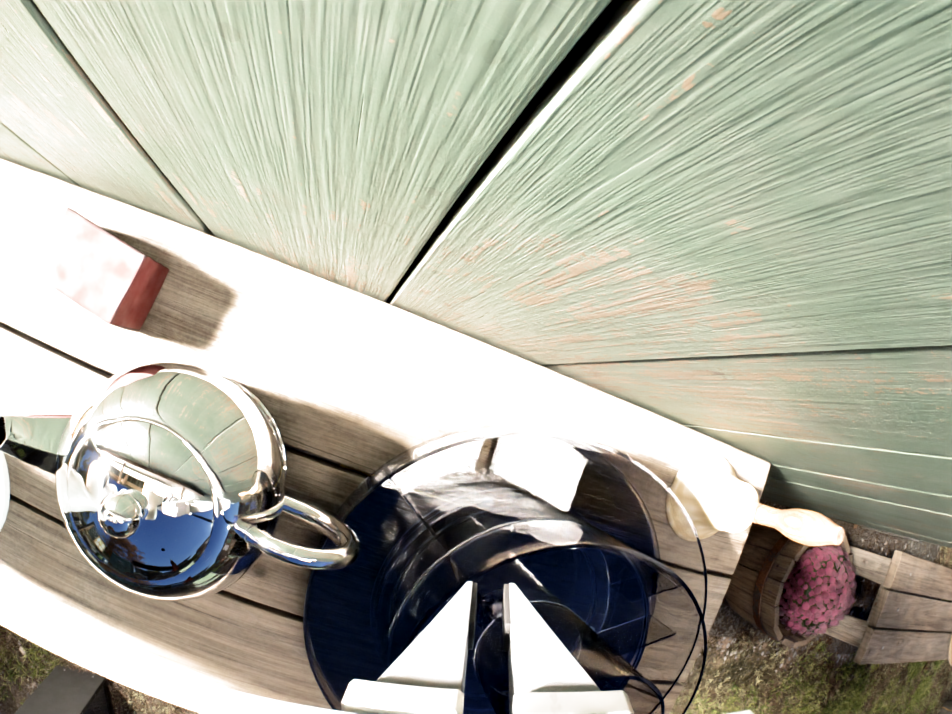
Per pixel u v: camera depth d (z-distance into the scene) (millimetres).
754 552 1300
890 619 1139
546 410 396
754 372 214
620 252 150
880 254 88
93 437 200
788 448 364
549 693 115
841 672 1724
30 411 292
